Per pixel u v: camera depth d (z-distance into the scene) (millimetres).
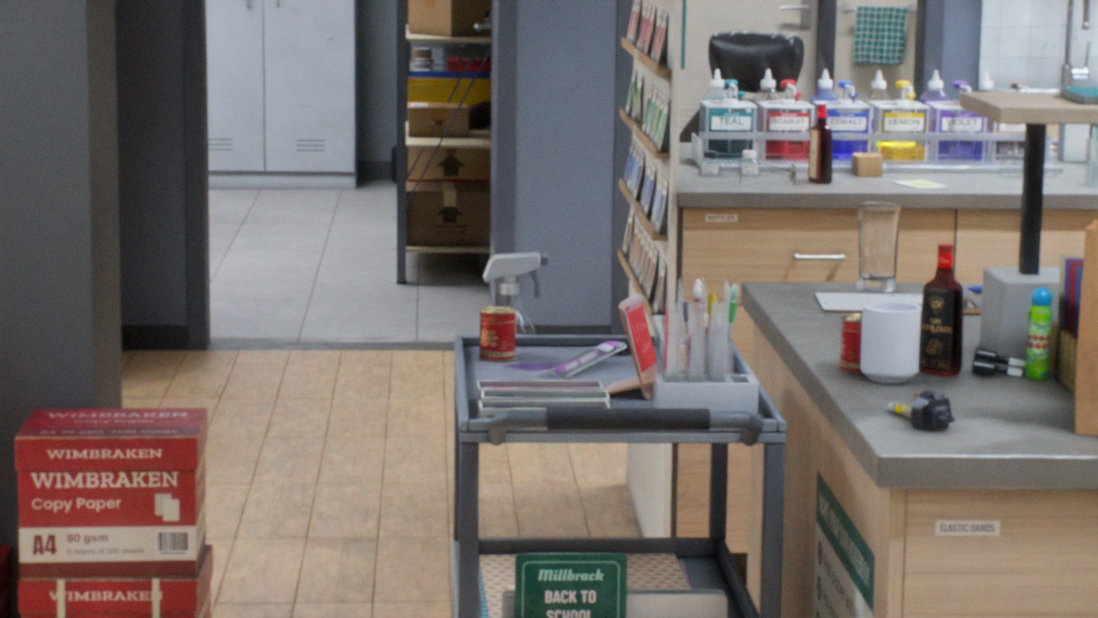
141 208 7737
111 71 4763
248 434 6642
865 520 2904
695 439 2992
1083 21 7496
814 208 5078
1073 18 7758
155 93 7677
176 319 7803
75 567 4331
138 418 4438
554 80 7736
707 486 5168
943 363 3154
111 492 4313
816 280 5104
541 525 5735
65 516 4314
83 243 4487
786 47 7239
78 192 4471
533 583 3071
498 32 7693
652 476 5424
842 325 3185
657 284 5326
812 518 3299
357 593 5172
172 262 7771
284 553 5475
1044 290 3140
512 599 3096
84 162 4462
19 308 4502
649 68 5184
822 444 3217
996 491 2755
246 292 8930
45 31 4419
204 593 4443
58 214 4476
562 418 2897
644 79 5670
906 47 10396
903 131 10457
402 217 9116
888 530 2761
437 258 9803
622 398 3185
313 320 8377
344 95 11857
